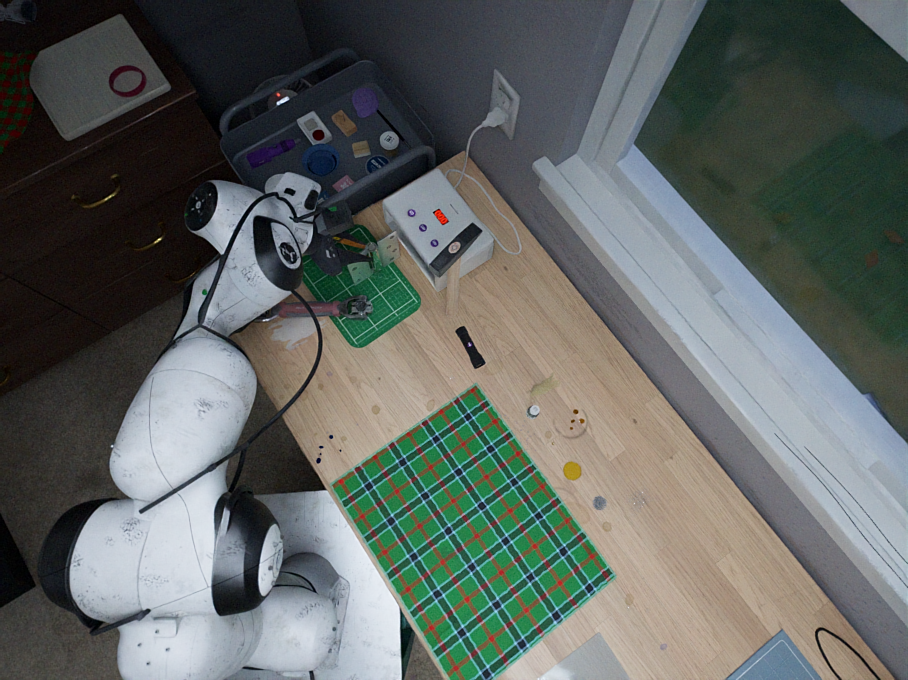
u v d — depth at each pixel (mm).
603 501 1066
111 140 1212
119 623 537
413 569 1029
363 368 1132
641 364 1156
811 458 863
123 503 562
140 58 1250
